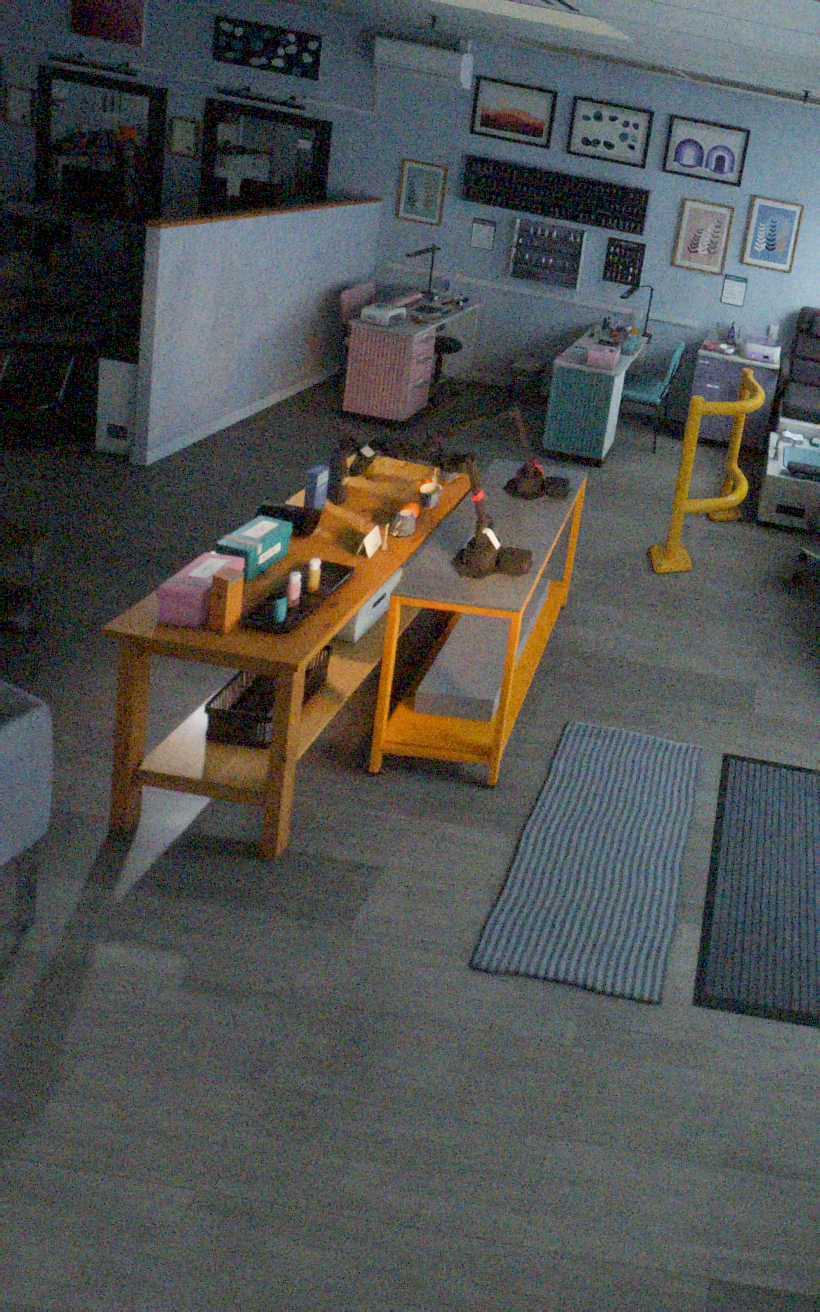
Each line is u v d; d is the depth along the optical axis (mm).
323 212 5277
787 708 3281
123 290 4794
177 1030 1829
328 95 5876
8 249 6103
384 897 2214
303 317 5282
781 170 5923
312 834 2352
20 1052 1737
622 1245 1626
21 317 4715
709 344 5865
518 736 2862
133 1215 1533
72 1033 1787
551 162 5936
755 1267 1632
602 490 4847
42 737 1884
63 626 2949
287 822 2276
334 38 5807
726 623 3771
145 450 4120
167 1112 1688
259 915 2105
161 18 5800
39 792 1904
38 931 1969
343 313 5409
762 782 2869
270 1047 1832
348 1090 1784
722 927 2315
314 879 2225
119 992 1879
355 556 2622
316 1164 1655
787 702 3316
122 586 3217
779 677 3463
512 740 2839
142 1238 1507
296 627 2248
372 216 5914
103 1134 1636
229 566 2281
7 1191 1532
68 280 4666
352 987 1984
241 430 4695
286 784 2227
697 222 5986
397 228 6035
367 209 5824
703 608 3853
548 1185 1693
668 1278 1592
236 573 2175
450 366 6154
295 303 5162
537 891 2311
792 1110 1912
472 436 5234
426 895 2242
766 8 1952
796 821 2731
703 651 3534
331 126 5894
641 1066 1939
